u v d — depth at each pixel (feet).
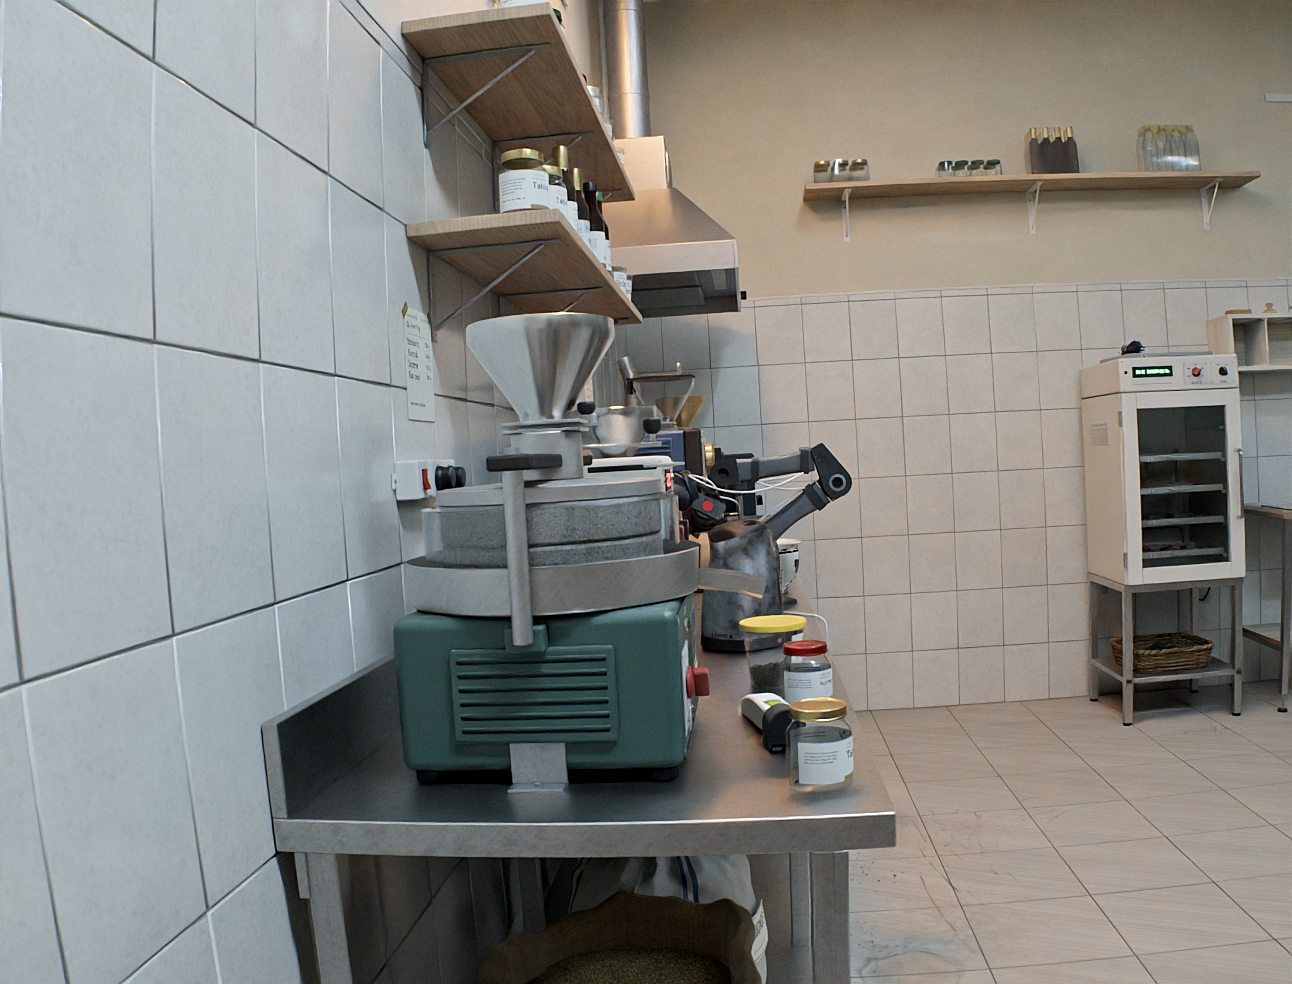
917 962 6.976
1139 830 8.949
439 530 5.349
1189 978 6.217
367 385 4.401
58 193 2.275
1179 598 13.915
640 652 3.464
